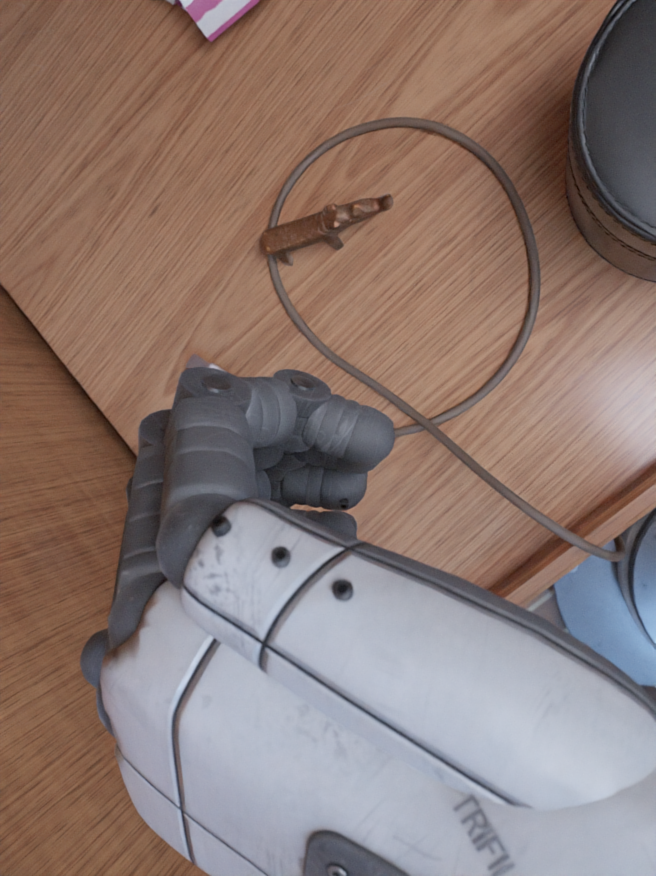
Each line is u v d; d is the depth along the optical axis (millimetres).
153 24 401
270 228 365
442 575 93
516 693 81
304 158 376
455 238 360
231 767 94
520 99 347
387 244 371
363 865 86
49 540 320
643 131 257
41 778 236
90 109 417
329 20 372
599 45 260
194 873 255
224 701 94
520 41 345
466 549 369
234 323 399
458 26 353
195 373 131
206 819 106
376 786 87
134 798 124
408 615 86
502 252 354
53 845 223
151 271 412
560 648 85
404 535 378
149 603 105
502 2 347
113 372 423
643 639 1015
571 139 268
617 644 1026
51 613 290
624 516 325
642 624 933
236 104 390
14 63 430
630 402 341
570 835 77
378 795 87
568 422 350
